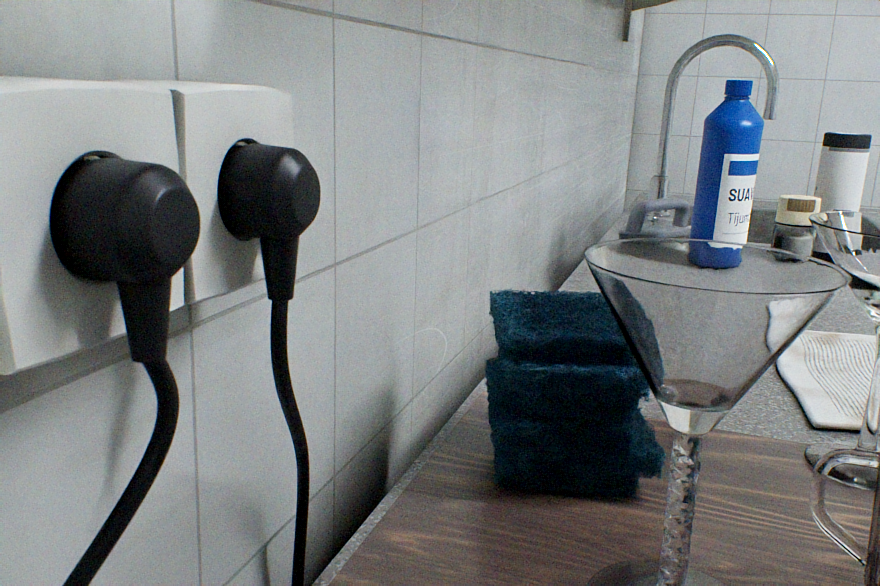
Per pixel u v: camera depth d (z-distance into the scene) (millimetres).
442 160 697
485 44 780
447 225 732
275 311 333
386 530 470
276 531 487
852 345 858
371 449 618
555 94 1132
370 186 557
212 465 412
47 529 310
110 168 241
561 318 554
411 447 709
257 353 439
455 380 819
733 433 626
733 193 1113
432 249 700
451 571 434
